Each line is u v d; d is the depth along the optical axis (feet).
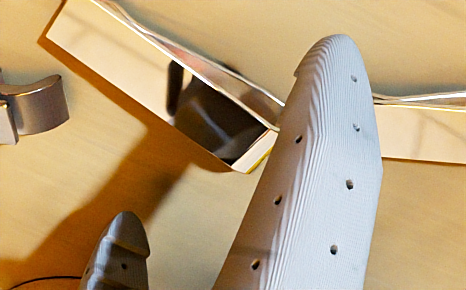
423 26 0.509
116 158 0.627
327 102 0.363
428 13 0.502
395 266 0.665
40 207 0.678
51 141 0.625
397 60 0.530
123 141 0.614
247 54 0.545
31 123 0.565
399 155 0.545
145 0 0.528
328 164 0.345
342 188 0.348
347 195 0.349
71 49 0.531
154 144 0.612
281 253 0.329
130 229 0.551
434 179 0.595
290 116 0.378
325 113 0.359
